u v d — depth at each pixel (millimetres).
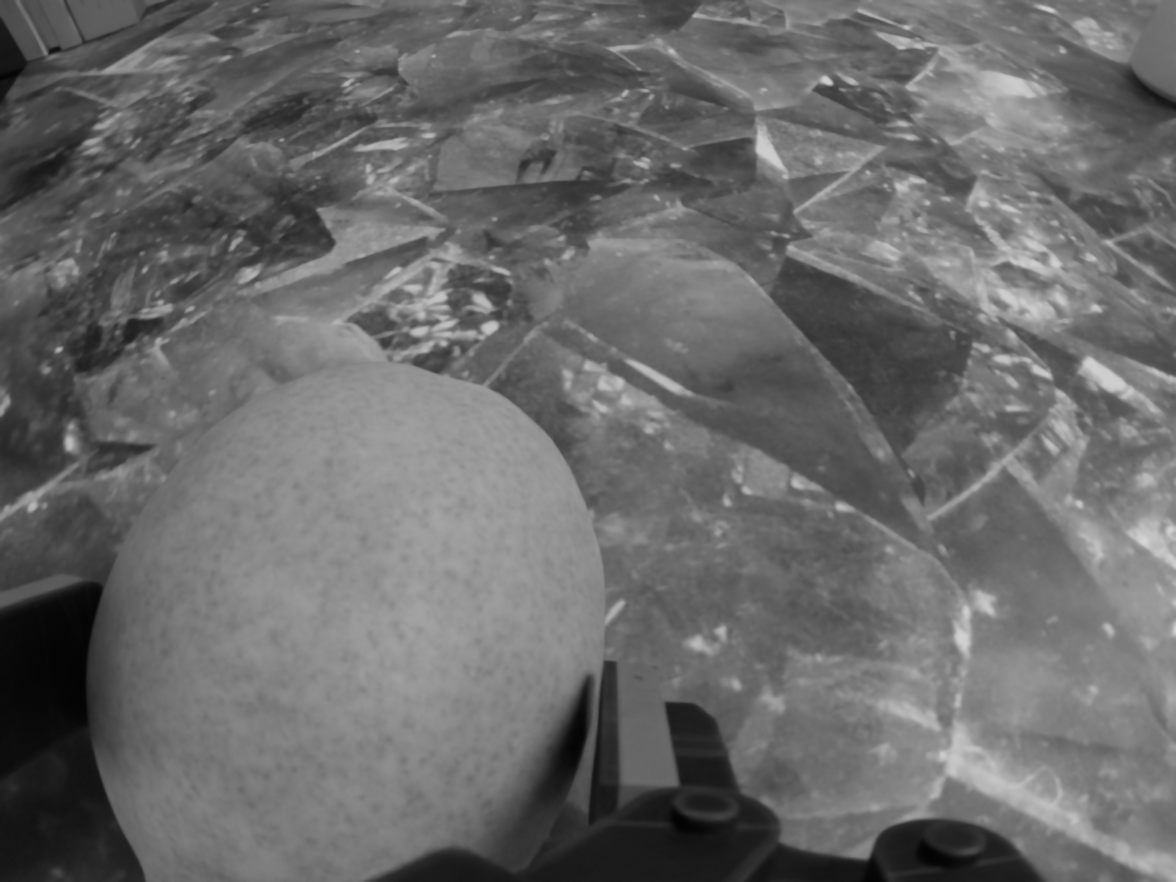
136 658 73
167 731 69
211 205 245
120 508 168
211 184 253
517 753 82
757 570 155
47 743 82
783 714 136
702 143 252
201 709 70
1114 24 357
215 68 323
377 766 71
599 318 200
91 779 126
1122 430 172
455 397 103
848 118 264
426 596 79
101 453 178
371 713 72
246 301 211
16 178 279
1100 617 142
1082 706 130
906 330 195
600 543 160
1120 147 263
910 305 201
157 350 201
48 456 178
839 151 249
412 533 82
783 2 338
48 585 89
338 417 92
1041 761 124
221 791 68
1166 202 239
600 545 160
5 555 159
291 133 271
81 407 189
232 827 68
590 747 134
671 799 56
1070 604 144
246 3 383
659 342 194
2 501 169
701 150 249
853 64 294
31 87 348
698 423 178
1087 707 130
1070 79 301
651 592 153
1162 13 280
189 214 242
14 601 79
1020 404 179
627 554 158
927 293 204
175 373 195
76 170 275
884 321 197
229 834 68
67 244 240
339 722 71
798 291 205
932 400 180
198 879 70
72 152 287
